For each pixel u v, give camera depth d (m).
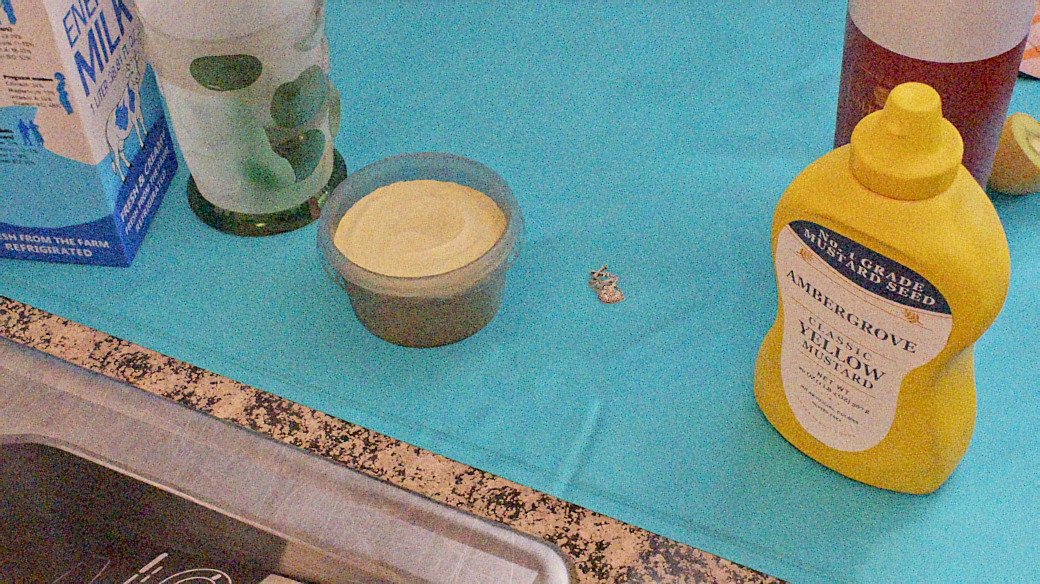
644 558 0.627
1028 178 0.749
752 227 0.768
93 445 0.678
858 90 0.678
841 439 0.634
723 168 0.802
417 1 0.924
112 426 0.686
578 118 0.836
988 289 0.557
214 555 0.680
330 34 0.902
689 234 0.766
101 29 0.705
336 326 0.728
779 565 0.621
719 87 0.852
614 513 0.643
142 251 0.771
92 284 0.755
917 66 0.645
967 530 0.630
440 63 0.877
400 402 0.692
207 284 0.752
